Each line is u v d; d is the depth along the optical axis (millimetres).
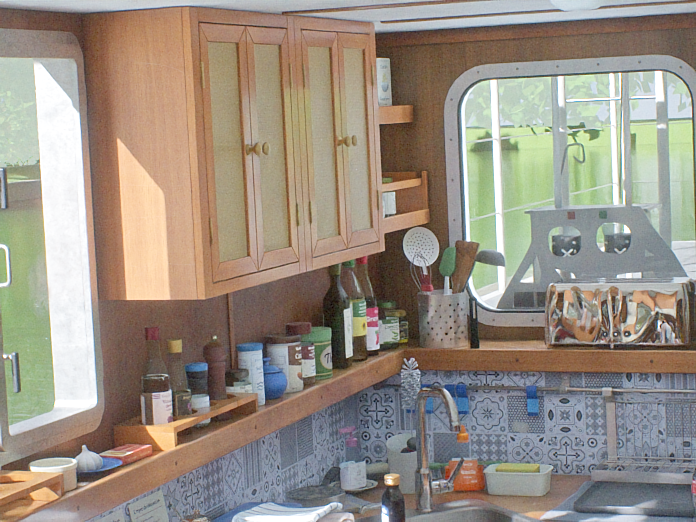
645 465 4352
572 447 4498
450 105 4765
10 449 3045
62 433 3247
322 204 3883
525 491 4284
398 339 4694
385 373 4465
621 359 4385
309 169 3796
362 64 4132
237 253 3457
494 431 4575
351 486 4404
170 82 3284
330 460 4519
